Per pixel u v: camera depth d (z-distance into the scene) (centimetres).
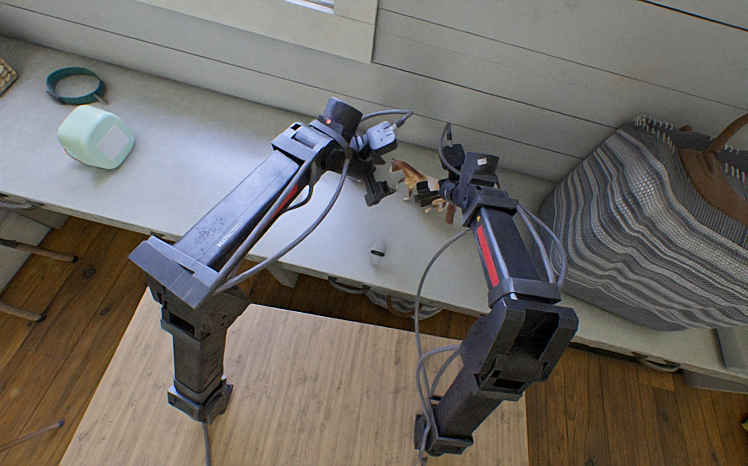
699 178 52.7
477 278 75.9
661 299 61.5
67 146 65.2
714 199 51.2
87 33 80.2
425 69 67.7
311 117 90.8
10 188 69.7
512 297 31.8
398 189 83.9
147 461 51.6
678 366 84.6
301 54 71.4
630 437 114.2
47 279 110.2
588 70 59.8
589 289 70.8
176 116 84.2
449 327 122.4
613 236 56.2
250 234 29.3
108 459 51.0
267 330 62.7
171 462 52.0
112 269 114.6
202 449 53.2
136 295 111.9
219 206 31.6
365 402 59.6
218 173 78.5
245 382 58.3
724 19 47.9
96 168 74.6
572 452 109.5
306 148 36.9
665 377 125.7
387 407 59.8
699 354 75.3
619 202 54.1
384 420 58.8
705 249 51.9
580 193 69.6
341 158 45.3
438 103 75.5
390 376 62.2
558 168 87.2
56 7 74.8
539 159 85.5
